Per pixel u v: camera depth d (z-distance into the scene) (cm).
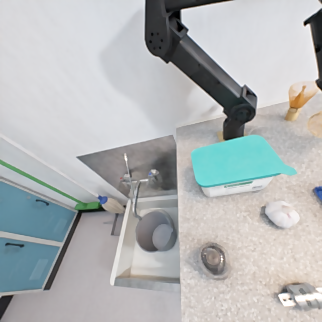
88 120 59.1
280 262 23.9
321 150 33.6
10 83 48.2
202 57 29.7
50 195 126.7
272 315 20.7
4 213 99.5
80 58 41.4
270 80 43.9
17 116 59.0
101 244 131.1
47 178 101.3
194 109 52.9
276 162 26.2
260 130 43.4
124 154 74.8
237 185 29.4
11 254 99.3
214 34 35.9
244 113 33.0
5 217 99.7
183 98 49.7
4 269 94.9
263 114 47.3
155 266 100.8
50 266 120.9
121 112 55.3
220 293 23.9
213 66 30.6
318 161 32.2
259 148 29.3
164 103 51.5
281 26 34.2
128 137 65.8
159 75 44.1
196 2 22.8
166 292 94.2
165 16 24.6
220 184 27.6
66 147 73.4
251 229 28.2
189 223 32.7
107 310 98.4
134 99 50.8
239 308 22.2
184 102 50.9
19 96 51.8
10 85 48.7
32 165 88.5
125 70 43.4
